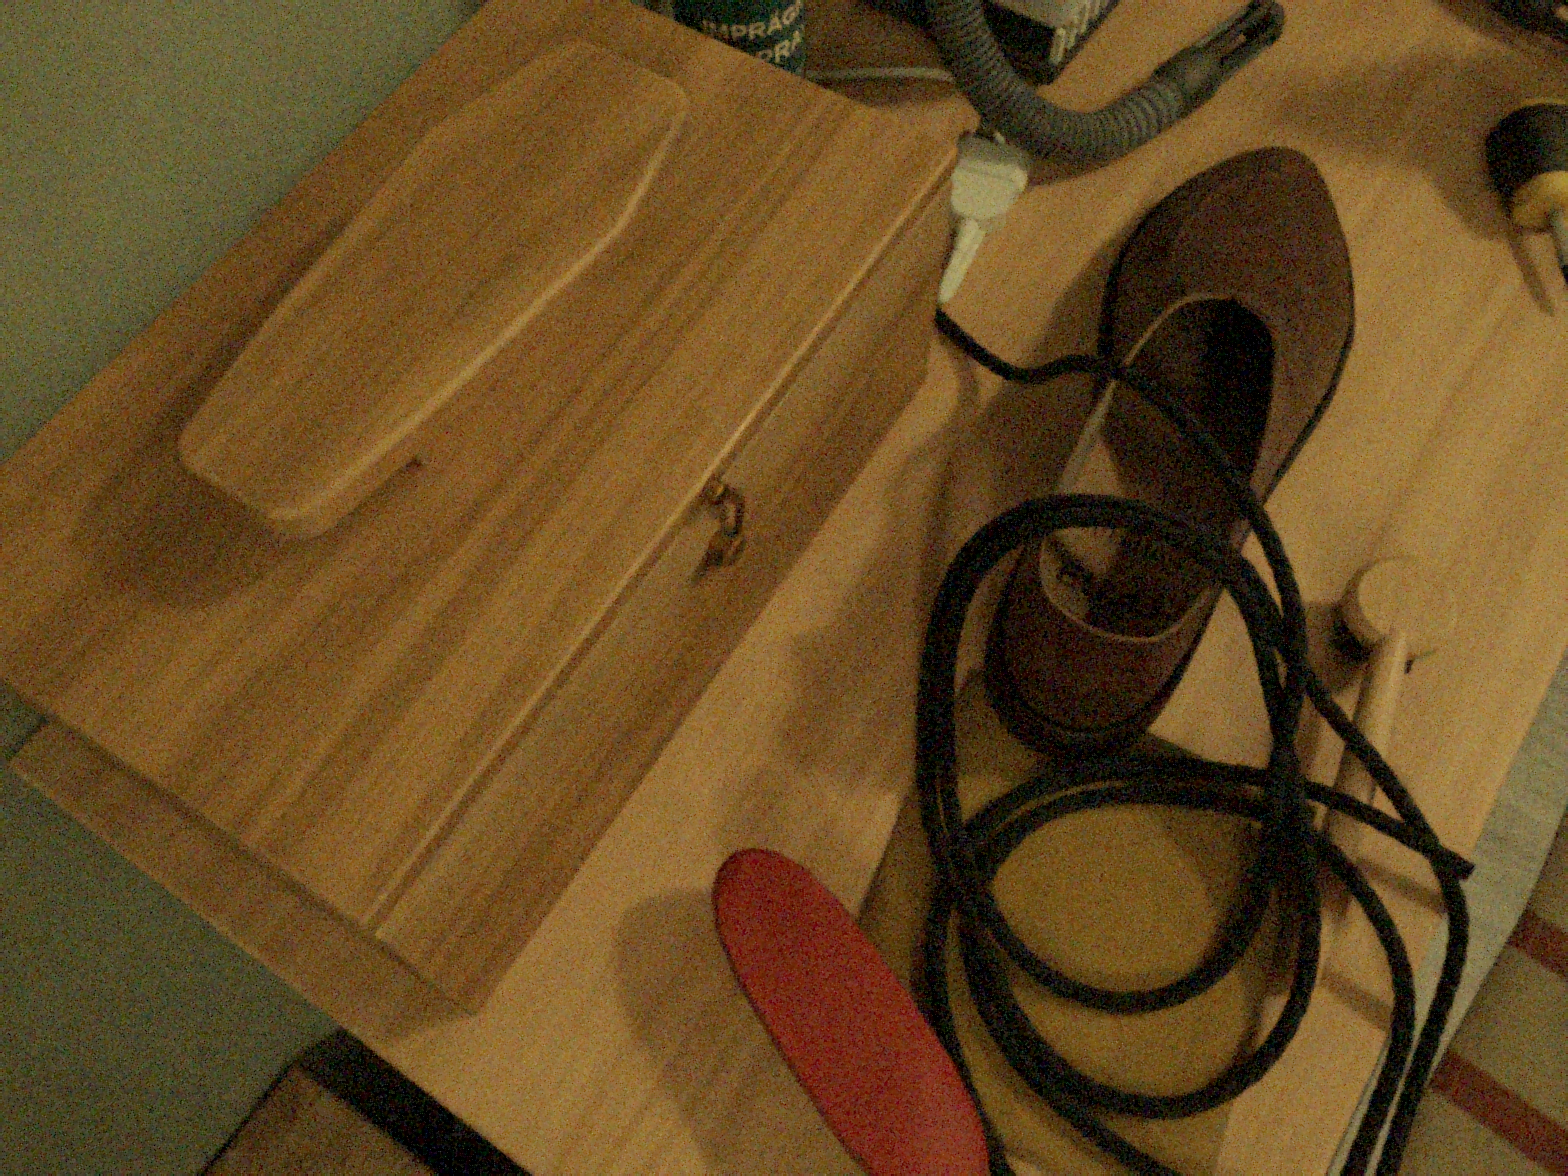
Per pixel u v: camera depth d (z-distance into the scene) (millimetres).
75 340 424
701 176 438
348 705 355
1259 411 532
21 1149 635
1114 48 643
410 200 387
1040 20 593
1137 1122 424
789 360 404
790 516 479
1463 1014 1289
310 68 449
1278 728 442
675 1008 443
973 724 485
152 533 379
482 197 387
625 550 375
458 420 390
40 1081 620
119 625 366
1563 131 573
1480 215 594
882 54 643
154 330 411
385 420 352
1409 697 491
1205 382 540
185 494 385
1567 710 1429
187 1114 763
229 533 379
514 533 378
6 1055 587
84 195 400
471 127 399
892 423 542
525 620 365
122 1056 670
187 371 404
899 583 514
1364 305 572
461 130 399
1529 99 626
